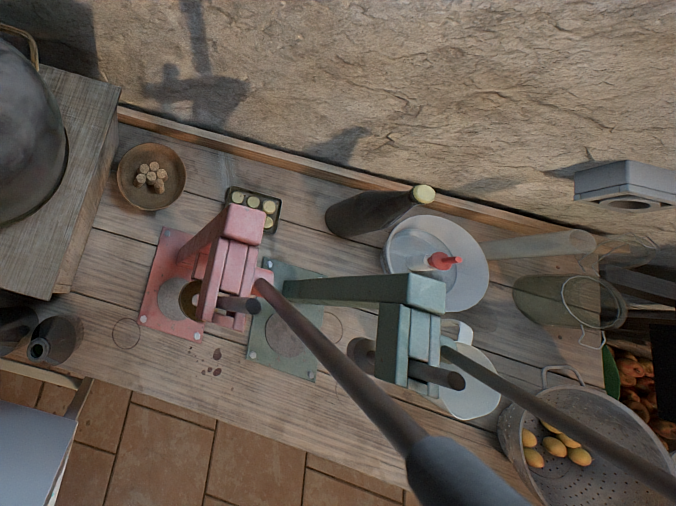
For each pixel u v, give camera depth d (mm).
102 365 949
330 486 1655
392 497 1657
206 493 1632
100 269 1006
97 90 812
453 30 589
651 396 1658
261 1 629
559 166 843
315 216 1068
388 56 664
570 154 805
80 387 1413
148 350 961
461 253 1003
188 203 1062
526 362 998
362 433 939
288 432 932
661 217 912
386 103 794
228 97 920
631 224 976
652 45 553
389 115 826
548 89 657
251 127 1023
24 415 969
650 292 1127
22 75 555
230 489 1634
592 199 810
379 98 787
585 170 830
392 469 925
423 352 553
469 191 1032
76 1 743
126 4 715
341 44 664
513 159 859
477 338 1006
